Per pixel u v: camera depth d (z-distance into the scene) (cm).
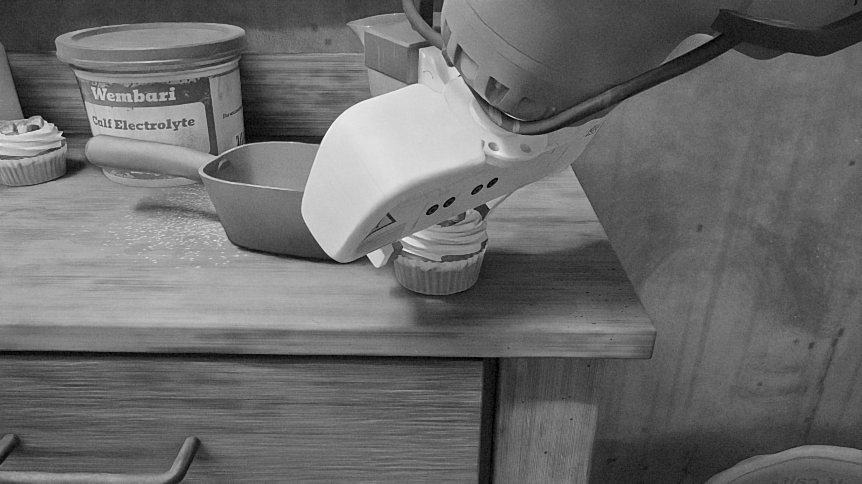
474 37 26.5
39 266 43.8
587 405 42.3
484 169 35.1
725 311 83.1
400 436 41.6
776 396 89.0
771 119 71.9
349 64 67.8
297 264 44.3
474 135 31.3
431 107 31.3
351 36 68.6
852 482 84.1
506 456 44.4
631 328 37.5
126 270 43.4
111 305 39.4
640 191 76.0
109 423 41.5
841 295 81.8
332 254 31.9
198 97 55.3
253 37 68.8
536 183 58.7
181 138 55.8
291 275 42.9
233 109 59.3
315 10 67.5
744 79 70.0
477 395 40.0
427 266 39.3
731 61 69.2
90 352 39.7
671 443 93.1
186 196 55.4
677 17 22.7
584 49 24.5
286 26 68.3
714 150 73.6
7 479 38.7
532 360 40.8
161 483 38.6
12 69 68.5
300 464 42.8
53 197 55.0
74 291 40.9
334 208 30.5
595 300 40.3
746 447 93.2
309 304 39.6
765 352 85.8
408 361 39.1
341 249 31.2
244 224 44.3
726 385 88.3
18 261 44.5
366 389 40.0
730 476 79.9
